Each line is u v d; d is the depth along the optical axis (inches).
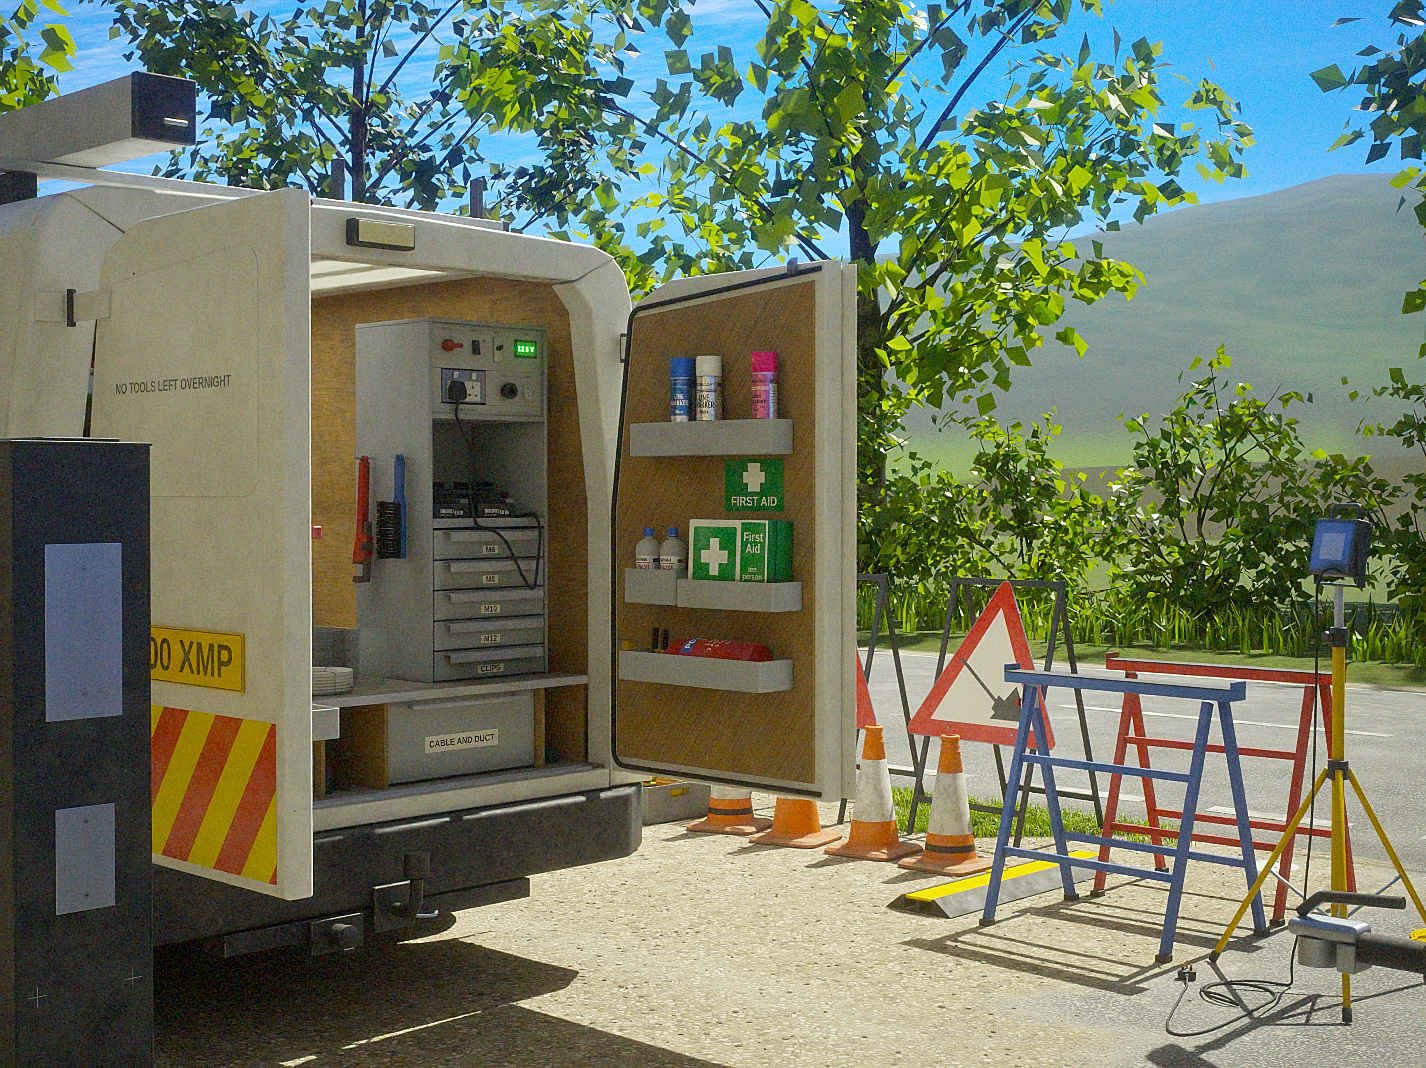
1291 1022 182.67
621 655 191.41
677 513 192.61
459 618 199.83
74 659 79.38
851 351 180.12
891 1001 190.54
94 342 174.04
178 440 146.17
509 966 204.66
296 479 137.02
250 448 139.02
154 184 182.28
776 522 179.69
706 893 241.87
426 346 196.89
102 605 80.27
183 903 164.23
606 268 202.22
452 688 191.83
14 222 160.05
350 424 241.28
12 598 77.49
